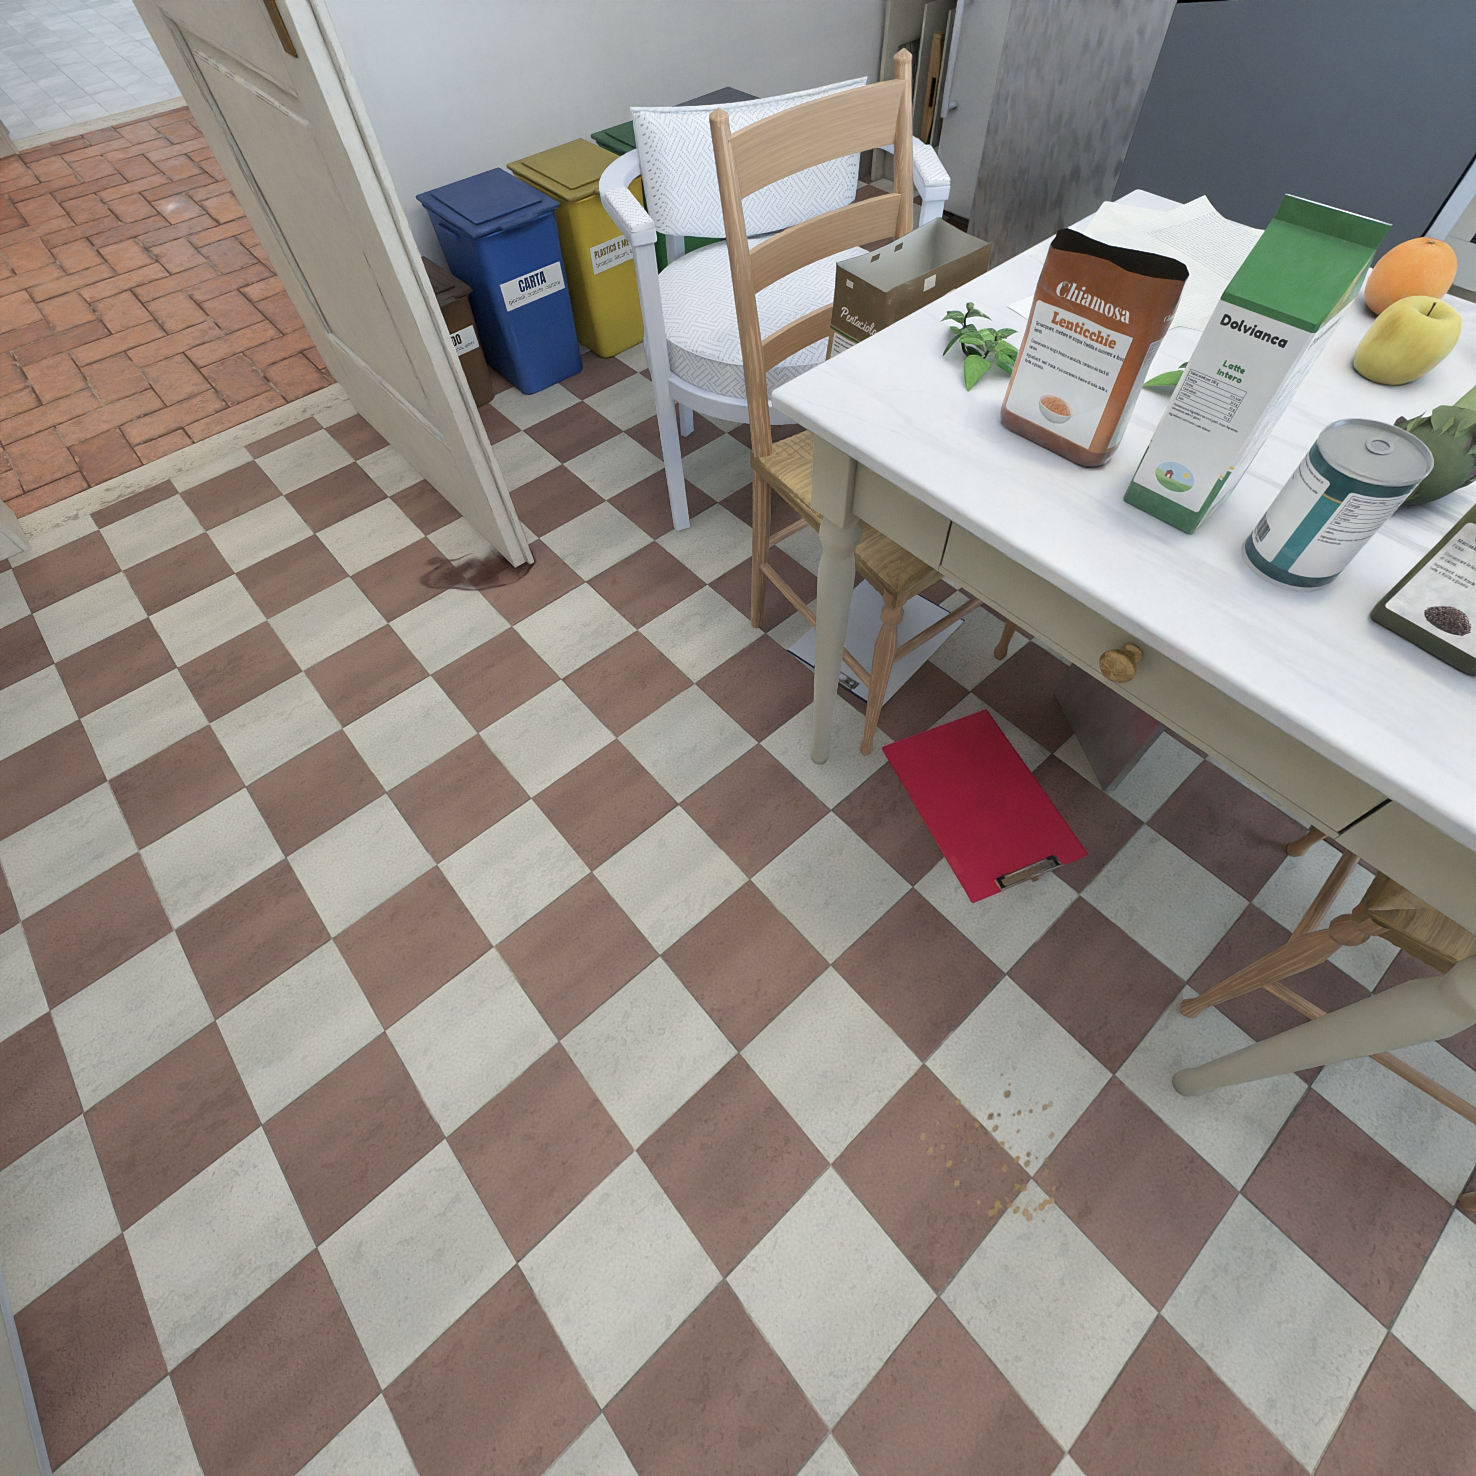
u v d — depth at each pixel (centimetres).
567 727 147.9
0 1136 110.3
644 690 152.4
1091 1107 108.1
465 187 186.4
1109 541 65.0
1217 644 58.4
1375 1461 87.0
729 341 137.0
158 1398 93.3
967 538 75.8
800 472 118.0
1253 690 56.1
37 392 219.8
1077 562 63.7
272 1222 103.3
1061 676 151.2
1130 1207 101.3
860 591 165.3
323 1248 101.5
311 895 129.8
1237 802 134.4
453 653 159.4
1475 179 126.4
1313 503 55.9
